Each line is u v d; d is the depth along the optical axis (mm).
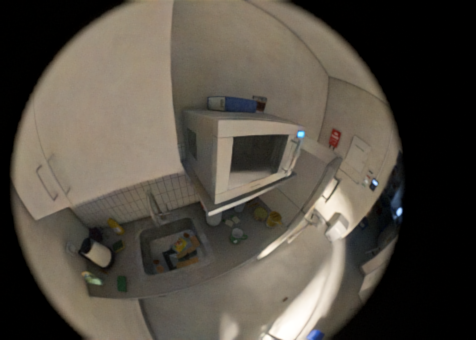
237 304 847
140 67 150
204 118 291
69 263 251
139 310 629
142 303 774
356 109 465
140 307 684
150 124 249
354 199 882
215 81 488
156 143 286
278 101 702
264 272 1131
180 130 595
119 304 456
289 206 723
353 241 932
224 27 249
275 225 725
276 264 1185
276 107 732
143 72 162
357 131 612
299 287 825
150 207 517
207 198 447
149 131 259
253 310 751
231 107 373
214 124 251
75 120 134
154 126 257
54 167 140
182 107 522
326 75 606
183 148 659
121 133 226
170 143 303
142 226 768
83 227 561
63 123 112
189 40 284
